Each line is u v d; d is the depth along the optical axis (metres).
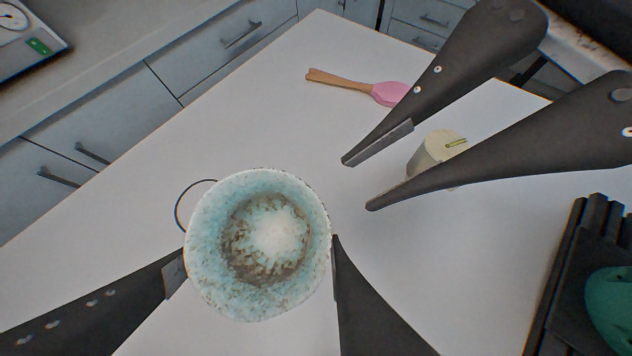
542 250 0.373
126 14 0.592
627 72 0.061
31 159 0.521
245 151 0.498
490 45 0.079
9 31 0.437
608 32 0.065
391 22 1.381
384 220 0.411
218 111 0.557
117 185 0.477
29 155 0.514
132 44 0.529
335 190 0.444
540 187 0.423
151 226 0.431
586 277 0.313
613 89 0.061
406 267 0.374
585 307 0.298
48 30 0.473
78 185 0.594
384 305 0.066
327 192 0.443
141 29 0.555
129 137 0.663
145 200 0.457
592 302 0.292
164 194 0.461
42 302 0.381
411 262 0.377
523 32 0.075
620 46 0.065
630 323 0.257
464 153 0.080
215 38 0.691
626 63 0.065
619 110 0.060
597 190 0.414
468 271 0.366
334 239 0.117
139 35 0.544
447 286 0.358
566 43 0.073
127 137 0.659
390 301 0.353
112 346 0.070
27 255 0.419
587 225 0.351
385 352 0.050
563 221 0.392
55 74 0.494
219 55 0.734
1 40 0.435
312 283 0.100
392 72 0.585
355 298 0.069
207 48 0.690
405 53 0.615
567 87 1.493
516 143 0.071
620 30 0.062
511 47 0.078
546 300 0.332
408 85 0.521
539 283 0.352
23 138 0.493
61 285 0.392
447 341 0.326
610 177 0.424
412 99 0.092
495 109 0.511
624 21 0.060
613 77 0.062
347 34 0.668
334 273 0.090
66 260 0.411
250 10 0.727
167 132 0.536
